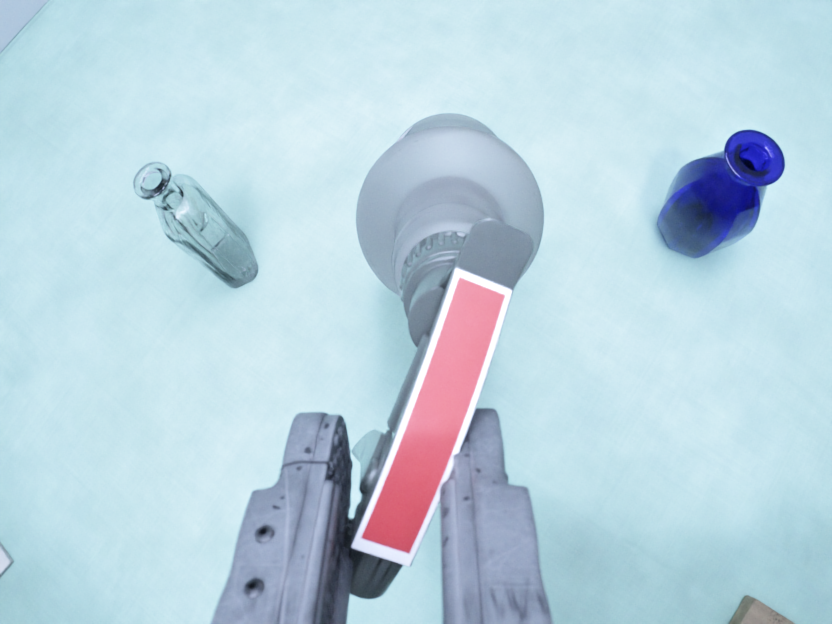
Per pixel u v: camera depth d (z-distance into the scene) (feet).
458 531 0.315
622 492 1.374
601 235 1.555
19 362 1.606
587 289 1.518
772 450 1.364
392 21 1.811
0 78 1.926
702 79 1.662
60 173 1.773
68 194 1.747
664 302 1.491
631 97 1.663
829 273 1.470
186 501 1.458
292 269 1.606
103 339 1.601
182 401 1.531
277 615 0.273
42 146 1.812
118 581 1.414
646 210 1.564
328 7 1.852
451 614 0.273
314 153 1.700
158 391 1.545
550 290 1.526
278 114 1.750
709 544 1.321
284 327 1.562
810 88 1.627
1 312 1.657
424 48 1.770
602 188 1.592
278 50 1.820
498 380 1.475
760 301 1.468
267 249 1.629
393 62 1.765
